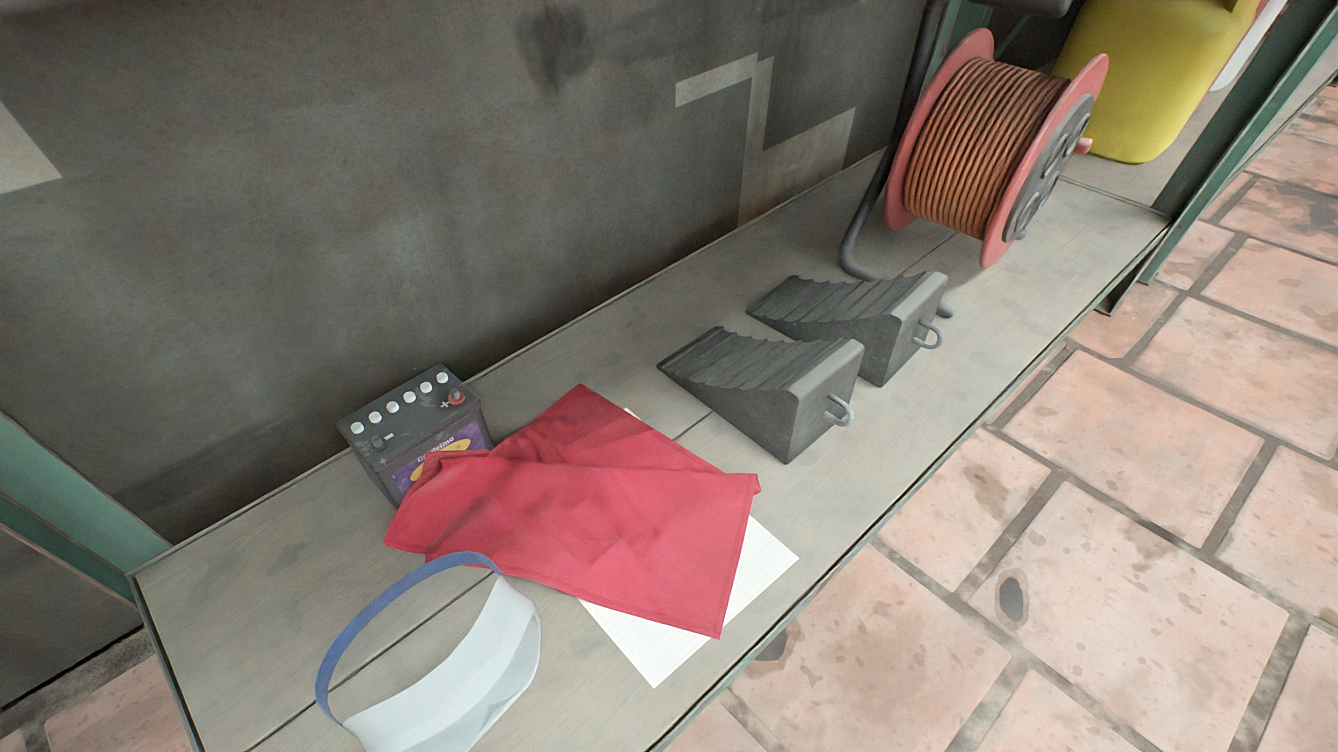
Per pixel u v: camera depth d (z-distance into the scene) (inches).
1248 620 27.06
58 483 18.84
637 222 34.53
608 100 28.48
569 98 27.01
